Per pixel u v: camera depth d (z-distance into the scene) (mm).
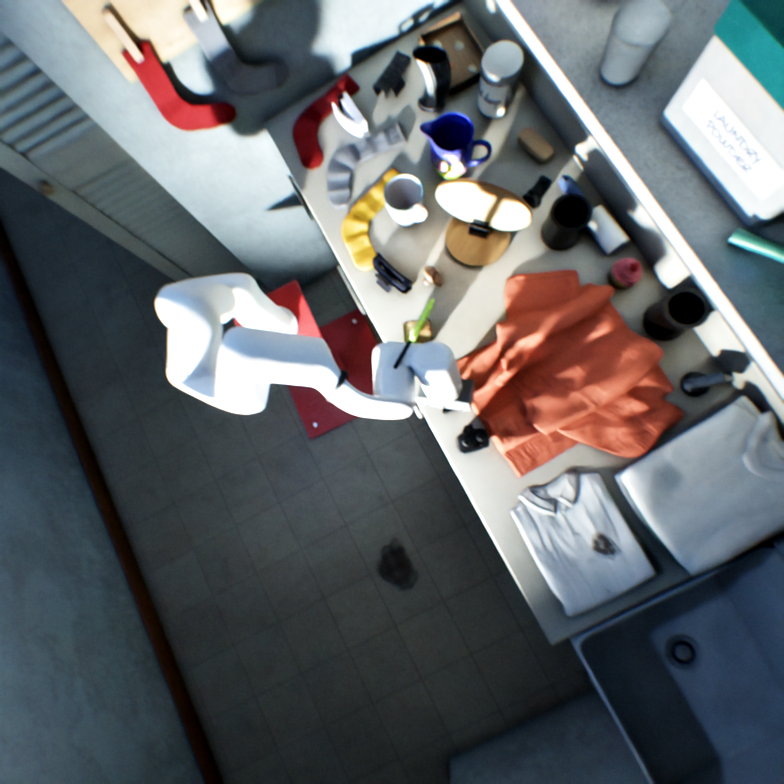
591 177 998
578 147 987
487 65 948
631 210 931
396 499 1887
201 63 958
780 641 1042
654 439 894
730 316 507
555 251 1004
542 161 1011
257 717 1863
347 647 1844
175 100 972
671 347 943
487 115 1054
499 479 963
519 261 1014
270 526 1953
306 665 1859
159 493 2049
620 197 942
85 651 1599
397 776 1756
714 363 927
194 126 1048
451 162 976
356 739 1795
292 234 1663
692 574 825
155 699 1764
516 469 955
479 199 883
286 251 1743
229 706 1886
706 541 825
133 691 1693
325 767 1800
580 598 893
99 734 1497
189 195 1266
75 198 1279
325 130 1128
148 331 2158
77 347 2206
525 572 933
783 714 1119
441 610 1807
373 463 1920
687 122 502
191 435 2060
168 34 865
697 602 1177
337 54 1092
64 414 2076
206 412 2063
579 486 930
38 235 2322
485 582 1795
